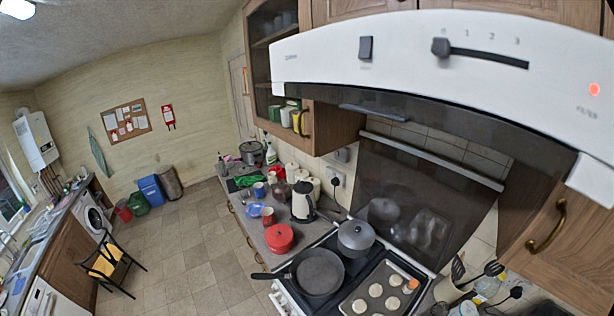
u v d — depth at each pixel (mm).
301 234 906
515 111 81
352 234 743
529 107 68
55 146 890
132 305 877
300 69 302
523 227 148
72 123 1140
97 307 654
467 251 468
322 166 1128
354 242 707
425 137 541
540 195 126
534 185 154
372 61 187
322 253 751
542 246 94
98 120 1454
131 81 1640
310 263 724
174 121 2273
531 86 61
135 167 2074
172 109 2220
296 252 804
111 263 856
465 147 427
